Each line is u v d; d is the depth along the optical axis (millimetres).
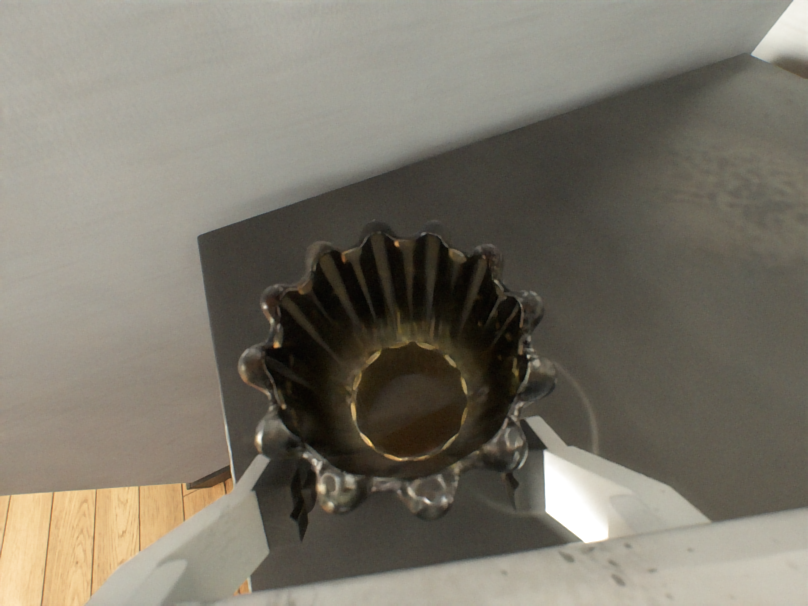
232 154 198
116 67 145
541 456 75
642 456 129
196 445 571
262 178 219
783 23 322
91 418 361
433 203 207
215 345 160
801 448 128
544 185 213
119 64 145
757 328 155
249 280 180
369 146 236
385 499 124
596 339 155
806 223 188
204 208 218
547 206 202
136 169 182
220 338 162
